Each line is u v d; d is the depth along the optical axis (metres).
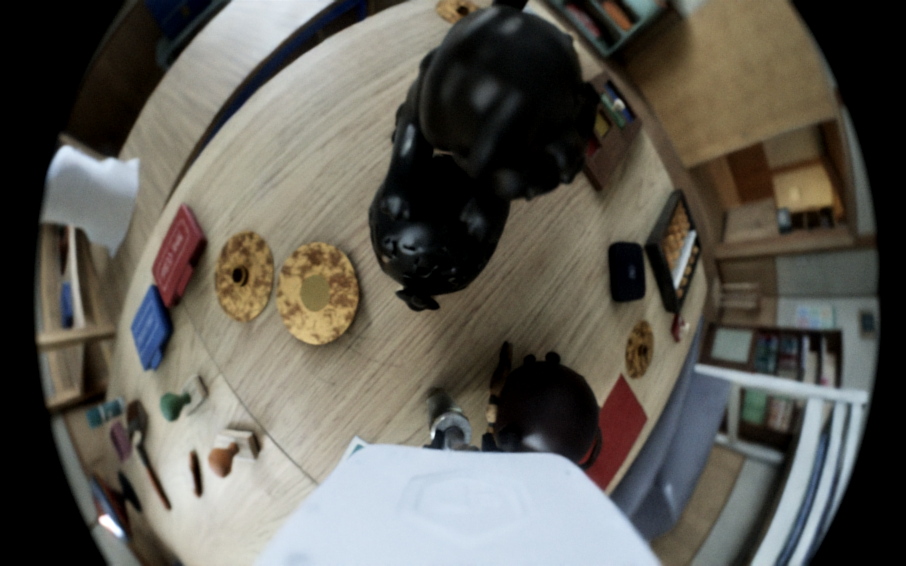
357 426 0.229
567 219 0.291
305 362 0.216
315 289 0.212
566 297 0.289
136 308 0.137
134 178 0.138
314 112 0.214
